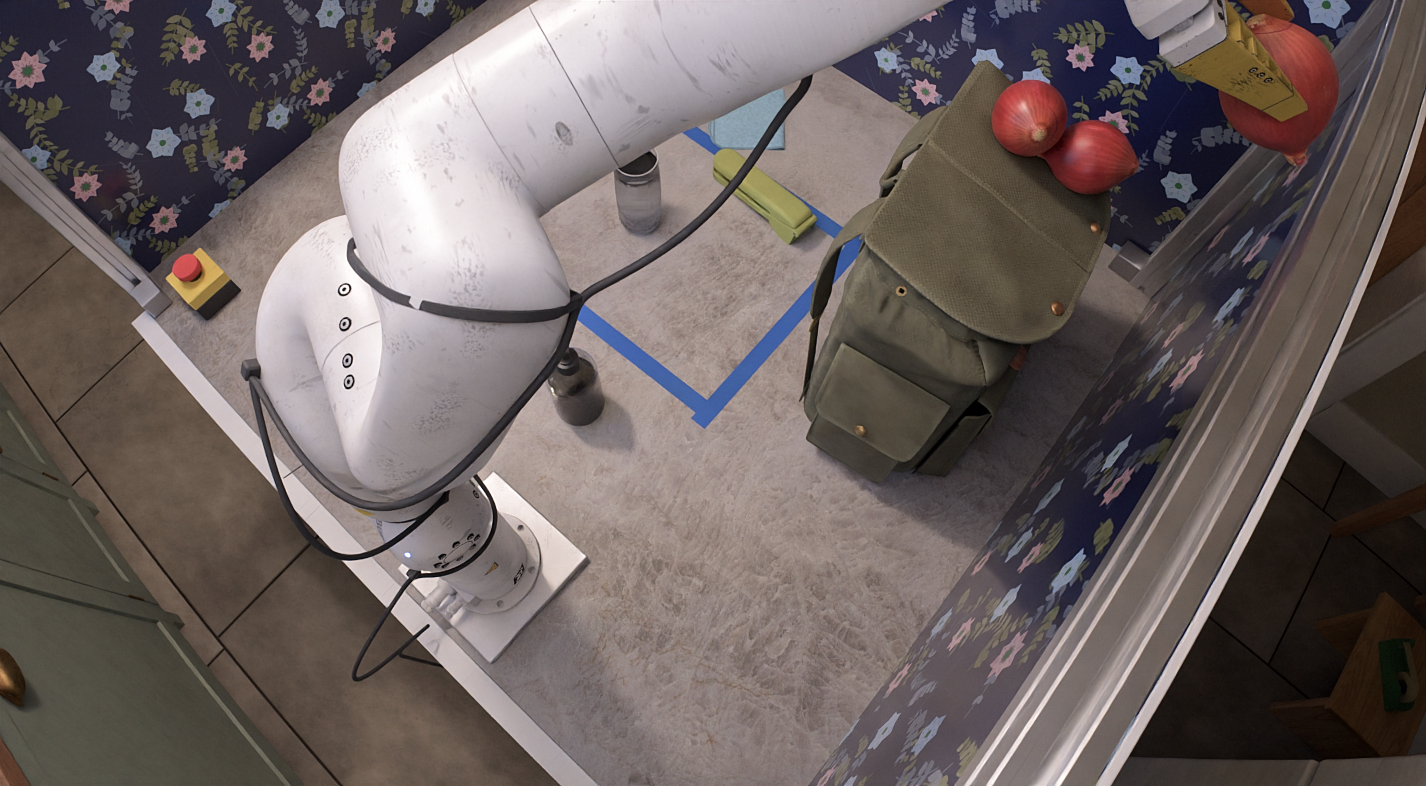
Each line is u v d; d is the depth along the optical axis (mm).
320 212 1176
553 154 341
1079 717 339
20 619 1128
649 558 976
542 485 1012
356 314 410
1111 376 981
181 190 1099
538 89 326
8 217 2192
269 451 470
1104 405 895
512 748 1647
